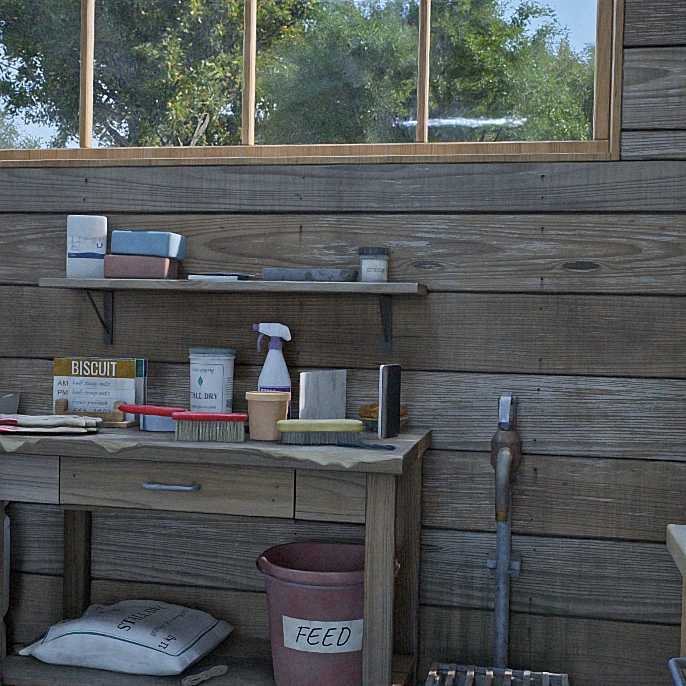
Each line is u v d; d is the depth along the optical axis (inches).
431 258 96.18
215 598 101.42
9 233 105.33
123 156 105.73
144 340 102.45
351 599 82.40
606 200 92.75
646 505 92.56
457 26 604.06
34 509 105.37
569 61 815.70
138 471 82.74
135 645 88.15
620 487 93.01
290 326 99.22
